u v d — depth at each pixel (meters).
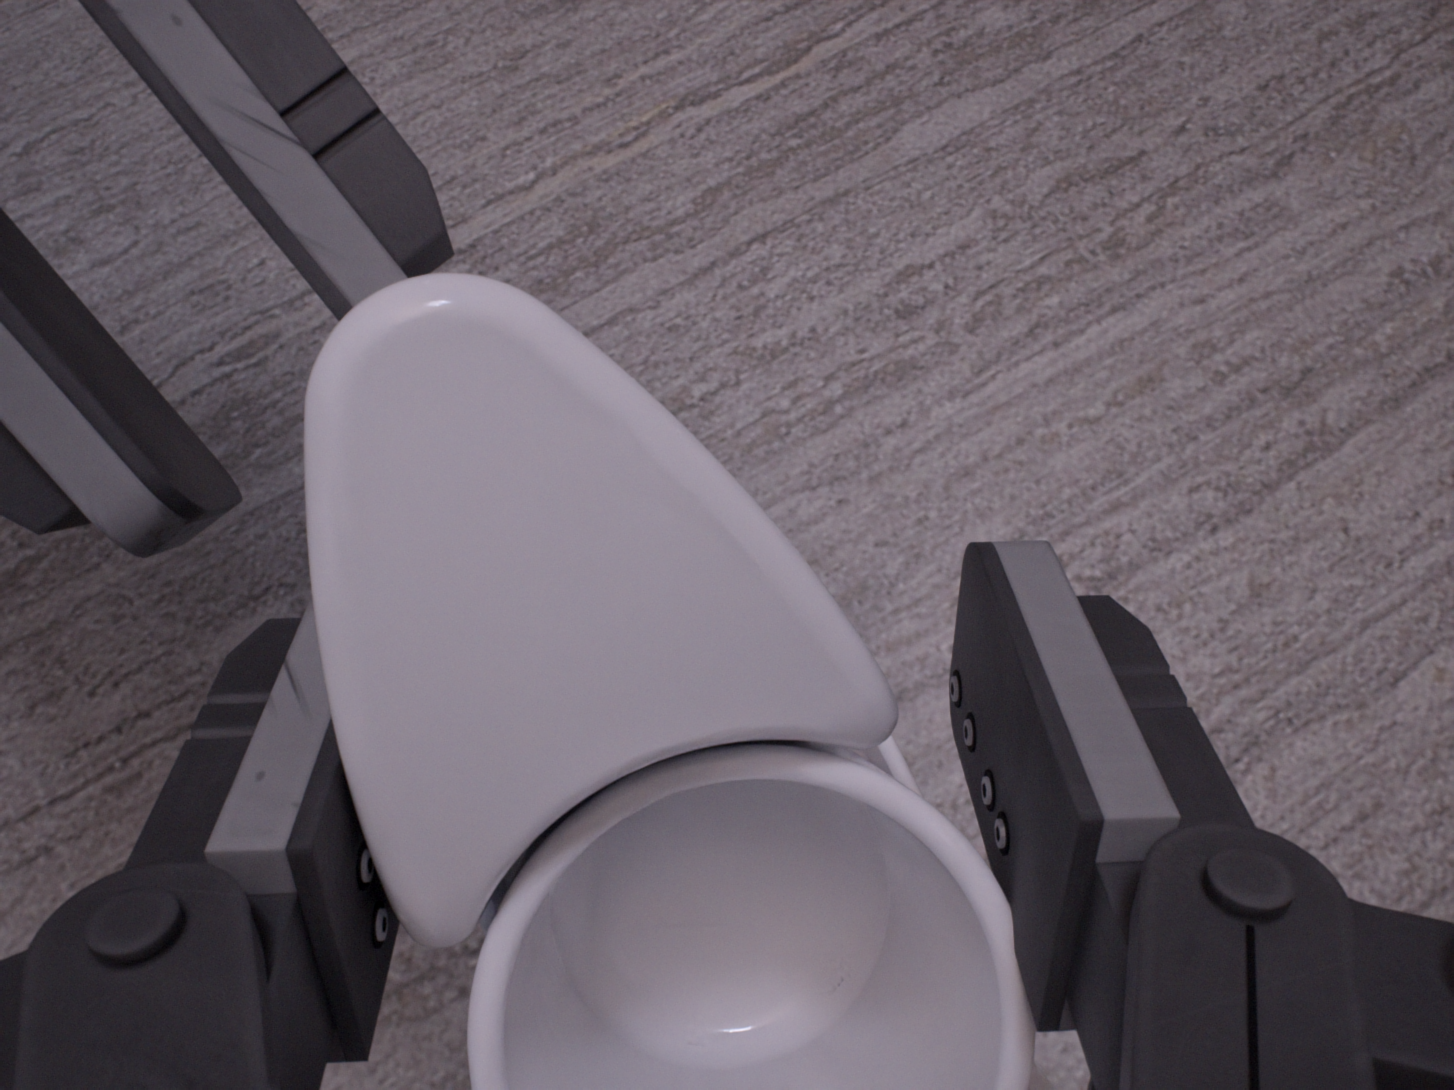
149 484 0.101
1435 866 0.300
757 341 0.354
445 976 0.294
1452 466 0.337
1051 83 0.385
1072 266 0.361
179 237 0.368
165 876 0.076
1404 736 0.312
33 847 0.305
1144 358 0.350
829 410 0.346
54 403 0.099
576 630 0.084
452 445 0.078
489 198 0.372
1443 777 0.308
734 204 0.370
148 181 0.375
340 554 0.078
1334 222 0.366
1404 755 0.310
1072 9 0.395
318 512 0.078
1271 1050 0.066
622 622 0.085
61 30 0.396
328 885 0.083
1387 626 0.322
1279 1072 0.065
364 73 0.389
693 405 0.347
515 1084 0.101
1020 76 0.386
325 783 0.084
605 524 0.082
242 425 0.346
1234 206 0.368
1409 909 0.297
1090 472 0.338
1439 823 0.304
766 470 0.339
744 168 0.375
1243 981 0.070
